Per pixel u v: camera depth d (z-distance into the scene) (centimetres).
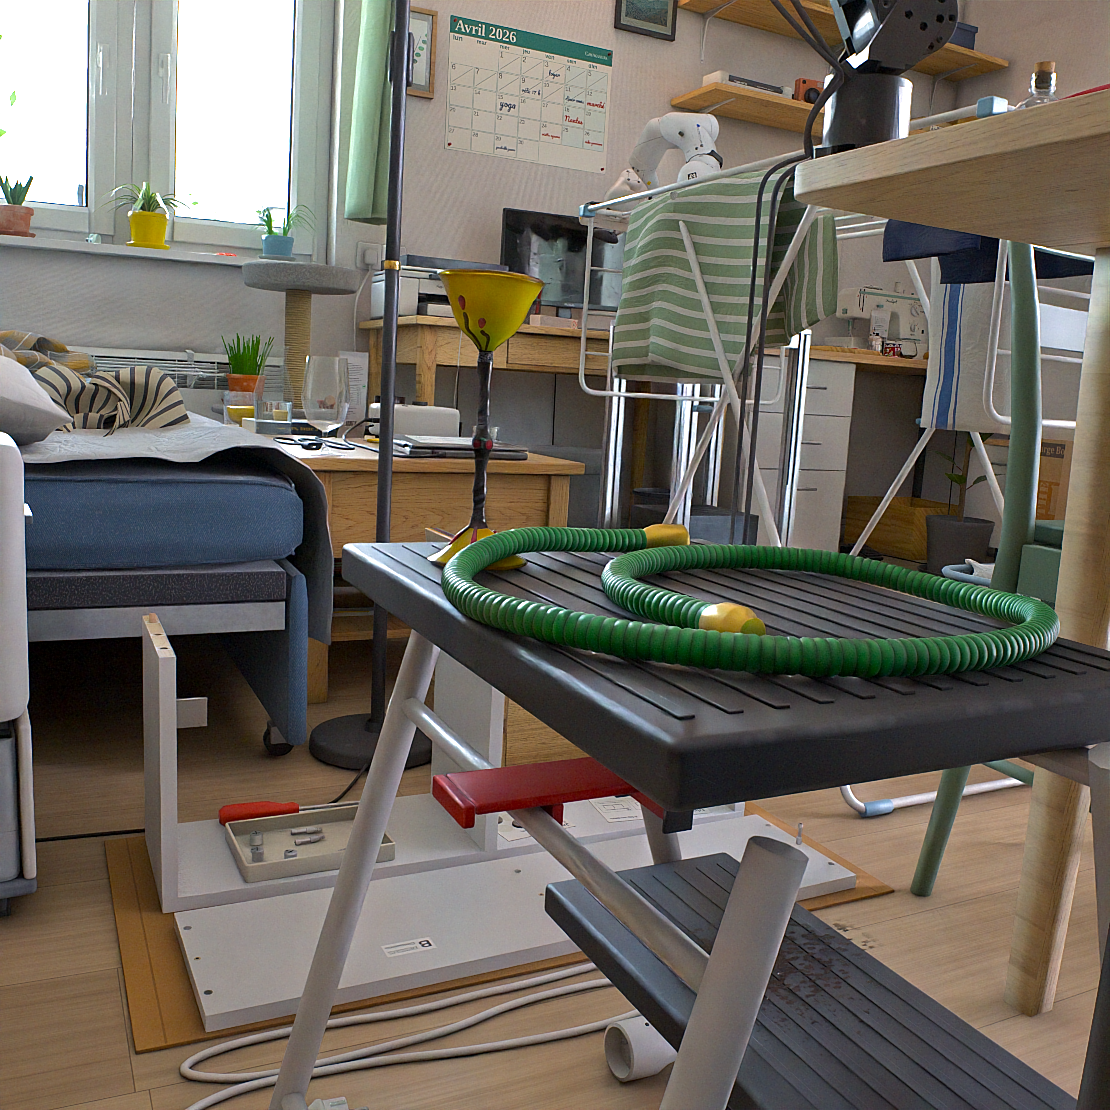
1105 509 89.4
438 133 335.8
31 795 101.0
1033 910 97.1
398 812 132.5
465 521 188.5
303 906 107.3
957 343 178.6
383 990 95.2
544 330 300.1
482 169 344.4
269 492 138.3
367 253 328.9
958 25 389.7
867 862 130.1
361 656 213.2
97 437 176.0
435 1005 93.9
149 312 306.5
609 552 62.3
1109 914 37.4
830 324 419.2
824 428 350.1
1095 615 90.9
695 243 176.2
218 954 97.3
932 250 161.1
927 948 109.7
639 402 377.1
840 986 59.1
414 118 331.5
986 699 34.9
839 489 357.5
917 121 127.6
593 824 132.4
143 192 288.3
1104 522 89.5
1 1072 81.2
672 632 36.1
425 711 58.8
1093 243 87.1
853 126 72.9
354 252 330.4
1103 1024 15.9
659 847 74.8
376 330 329.6
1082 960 108.4
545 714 36.1
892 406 441.1
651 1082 85.7
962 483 352.5
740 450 84.6
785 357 340.2
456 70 334.5
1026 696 35.6
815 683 35.8
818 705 33.2
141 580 131.8
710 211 173.4
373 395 332.8
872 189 72.0
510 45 341.0
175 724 104.3
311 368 330.6
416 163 334.3
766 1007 56.9
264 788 142.4
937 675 37.8
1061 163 60.6
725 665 35.7
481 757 52.2
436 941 102.2
